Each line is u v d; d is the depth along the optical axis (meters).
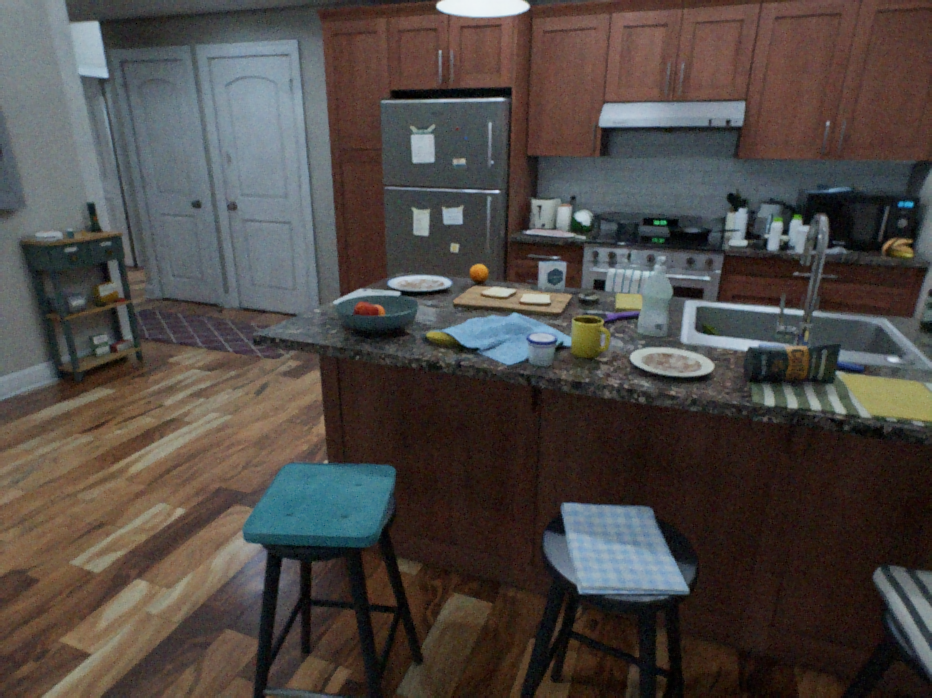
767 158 3.244
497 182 3.371
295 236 4.896
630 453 1.723
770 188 3.560
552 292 2.161
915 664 0.985
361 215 3.935
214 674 1.692
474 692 1.641
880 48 2.937
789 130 3.175
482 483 1.944
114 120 6.498
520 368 1.473
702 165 3.651
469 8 1.679
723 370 1.472
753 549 1.681
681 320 1.886
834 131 3.100
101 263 3.915
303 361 4.089
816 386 1.375
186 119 4.916
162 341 4.460
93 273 3.900
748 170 3.571
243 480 2.652
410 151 3.498
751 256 3.135
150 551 2.192
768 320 2.004
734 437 1.599
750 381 1.397
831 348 1.360
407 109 3.425
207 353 4.226
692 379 1.414
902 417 1.212
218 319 5.020
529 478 1.864
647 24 3.248
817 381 1.385
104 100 6.448
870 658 1.199
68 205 3.691
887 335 1.773
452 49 3.382
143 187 5.295
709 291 3.264
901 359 1.528
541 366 1.487
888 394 1.329
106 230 3.948
